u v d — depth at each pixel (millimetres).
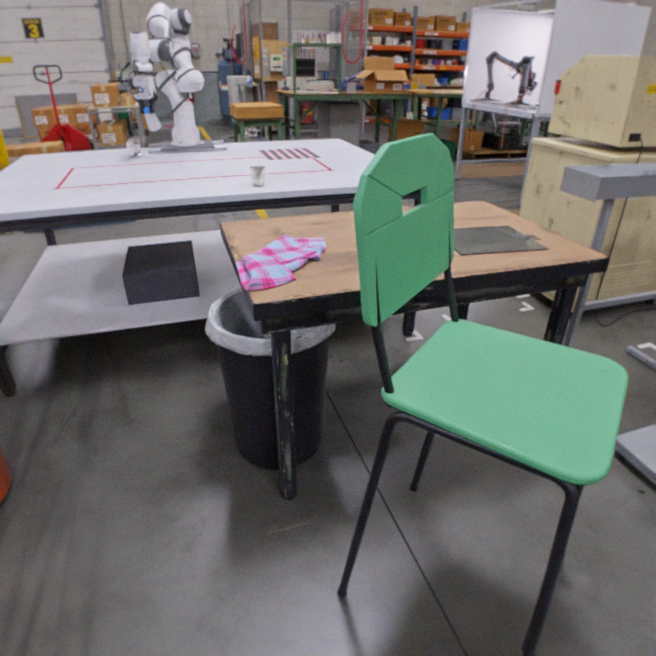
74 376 2072
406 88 6486
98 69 8850
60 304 2161
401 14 9610
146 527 1405
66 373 2091
